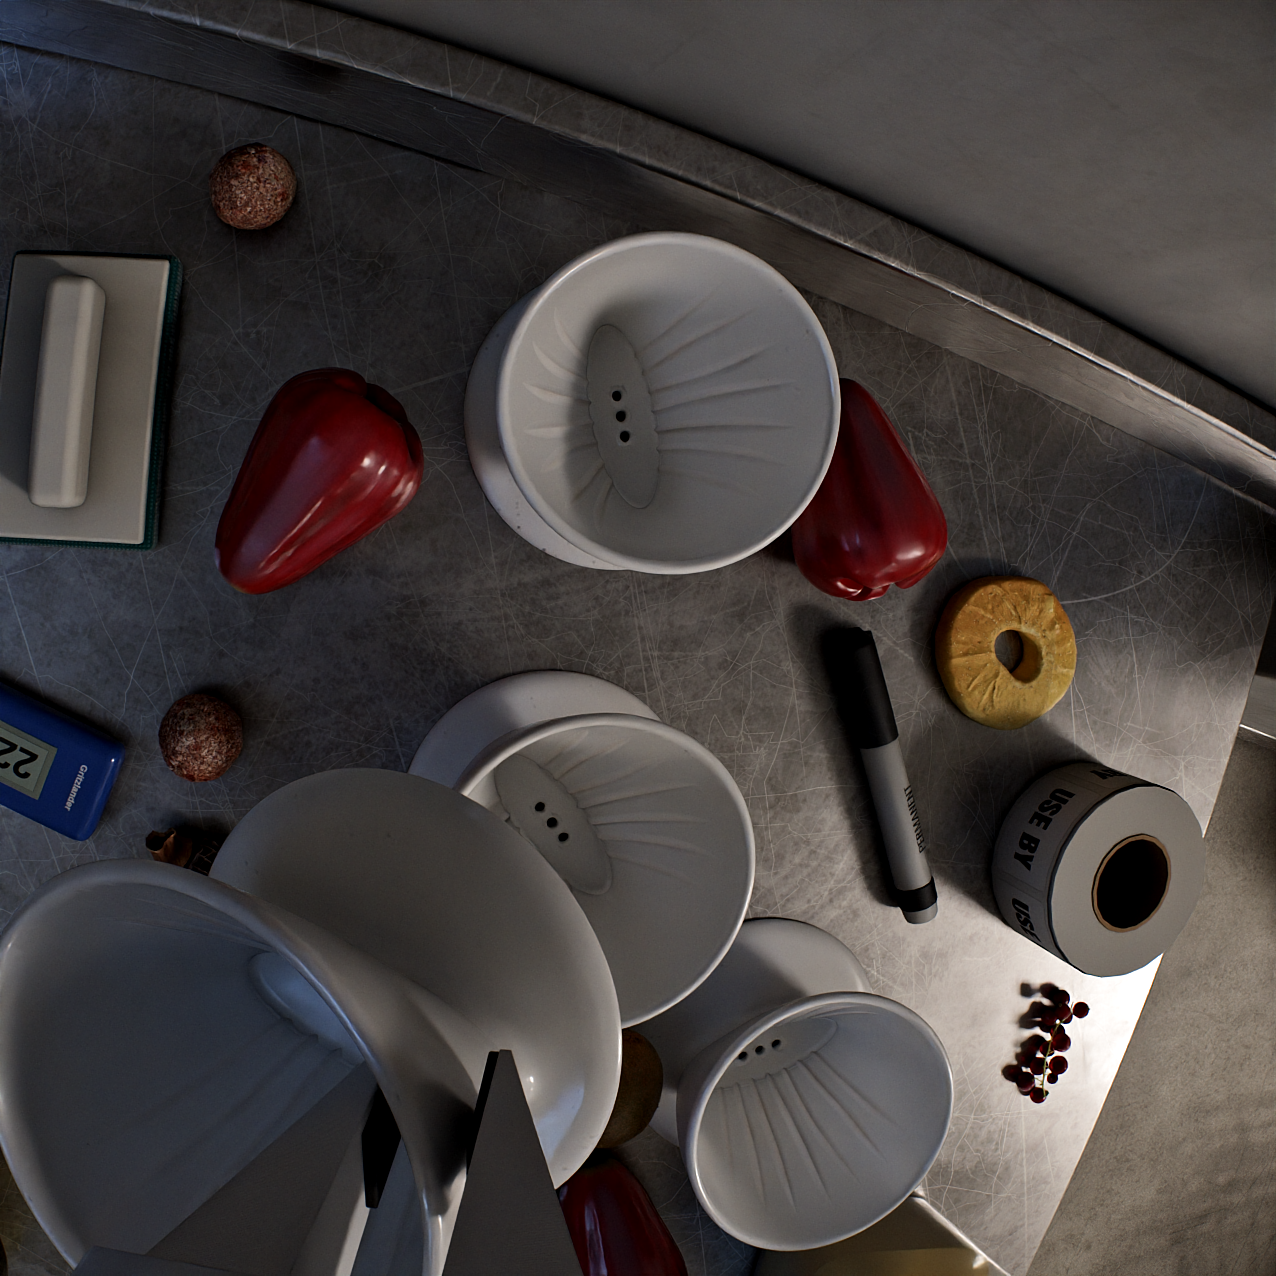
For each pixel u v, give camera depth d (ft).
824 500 1.406
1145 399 1.456
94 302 1.162
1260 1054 5.874
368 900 0.867
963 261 1.319
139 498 1.273
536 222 1.411
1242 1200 6.061
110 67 1.243
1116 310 1.361
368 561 1.418
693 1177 1.343
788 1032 1.625
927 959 1.701
